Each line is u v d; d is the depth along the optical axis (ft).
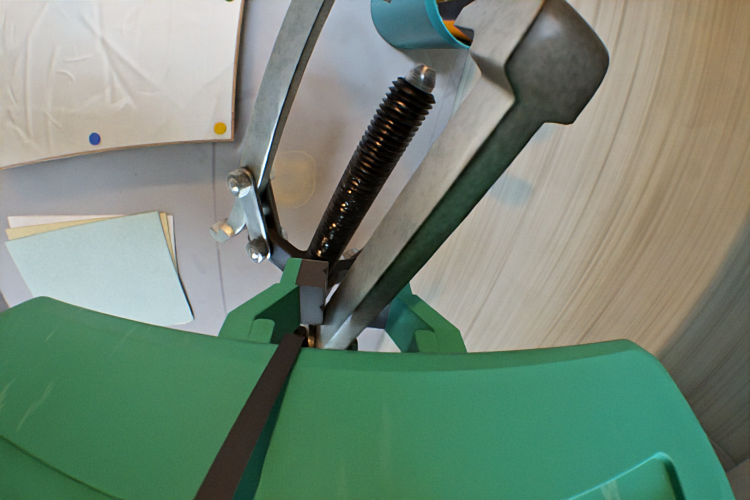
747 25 0.205
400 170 1.119
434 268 1.267
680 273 0.462
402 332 0.295
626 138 0.552
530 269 0.854
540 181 0.798
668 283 0.489
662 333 0.496
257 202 0.483
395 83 0.294
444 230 0.176
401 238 0.193
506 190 0.913
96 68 0.400
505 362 0.195
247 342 0.180
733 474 0.233
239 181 0.444
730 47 0.259
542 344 0.816
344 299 0.269
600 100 0.592
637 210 0.554
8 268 0.476
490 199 0.976
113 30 0.377
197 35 0.498
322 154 0.929
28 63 0.279
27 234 0.487
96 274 0.685
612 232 0.618
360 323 0.250
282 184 0.917
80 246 0.616
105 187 0.610
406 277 0.208
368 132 0.344
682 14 0.327
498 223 0.954
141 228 0.716
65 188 0.532
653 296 0.523
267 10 0.597
